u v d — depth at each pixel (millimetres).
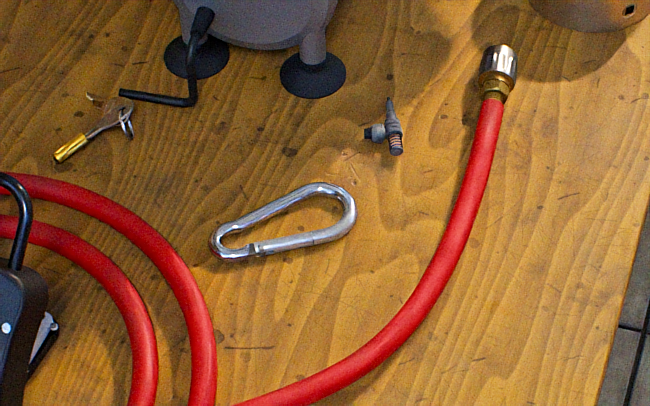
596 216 1067
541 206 1071
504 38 1160
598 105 1125
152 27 1158
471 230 1057
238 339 1002
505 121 1114
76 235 1046
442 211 1066
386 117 1105
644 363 2038
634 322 2074
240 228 1044
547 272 1039
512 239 1054
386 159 1091
